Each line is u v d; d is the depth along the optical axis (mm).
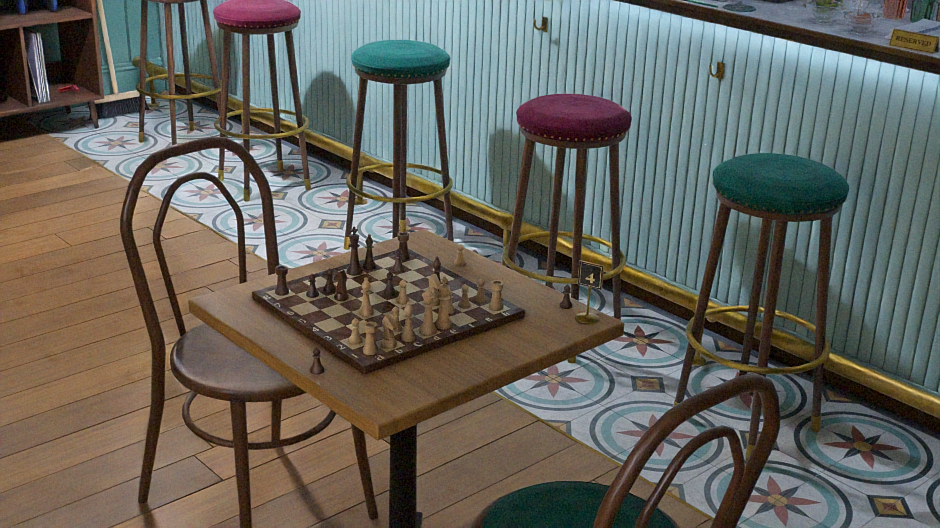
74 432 3236
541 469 3137
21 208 4703
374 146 4995
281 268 2305
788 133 3453
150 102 6055
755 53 3468
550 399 3470
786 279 3587
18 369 3537
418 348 2132
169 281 2756
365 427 1941
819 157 3395
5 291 4017
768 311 3060
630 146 3922
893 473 3171
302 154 4921
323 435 3256
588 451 3223
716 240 3163
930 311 3254
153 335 2718
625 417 3391
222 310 2277
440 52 4107
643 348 3779
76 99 5493
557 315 2301
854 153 3307
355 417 1957
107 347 3679
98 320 3843
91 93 5589
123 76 6077
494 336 2213
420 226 4656
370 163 4713
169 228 4561
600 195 4081
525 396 3481
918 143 3157
